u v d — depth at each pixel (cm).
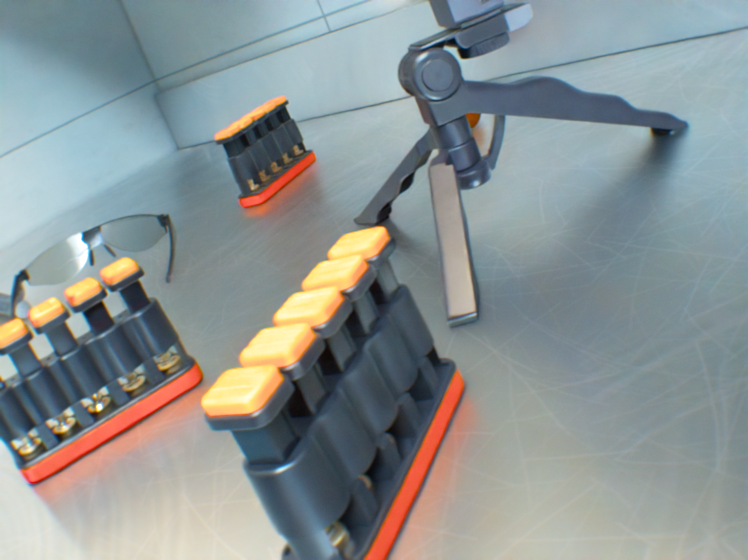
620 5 67.7
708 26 63.1
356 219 52.1
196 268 57.4
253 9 101.6
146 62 123.6
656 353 25.6
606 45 70.4
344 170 68.3
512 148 55.1
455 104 41.1
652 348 26.0
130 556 25.3
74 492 31.3
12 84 107.0
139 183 109.0
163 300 53.1
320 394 21.8
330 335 22.5
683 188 37.2
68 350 34.9
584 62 71.9
